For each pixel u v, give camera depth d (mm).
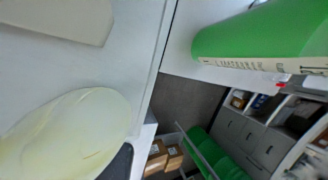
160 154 1105
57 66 130
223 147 1910
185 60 213
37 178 75
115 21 136
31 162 74
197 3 180
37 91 132
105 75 153
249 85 386
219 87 1910
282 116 1446
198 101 1786
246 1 227
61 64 130
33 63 123
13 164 74
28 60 121
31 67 123
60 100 99
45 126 83
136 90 186
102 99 104
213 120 2179
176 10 168
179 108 1620
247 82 371
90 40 79
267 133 1492
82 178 89
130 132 217
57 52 125
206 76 265
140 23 150
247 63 129
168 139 1383
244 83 366
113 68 154
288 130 1629
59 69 131
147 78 186
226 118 1899
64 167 79
